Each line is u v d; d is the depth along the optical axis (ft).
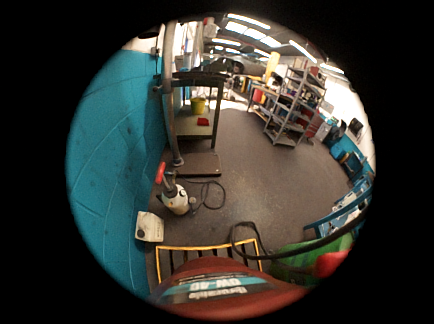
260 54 16.819
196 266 0.958
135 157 1.862
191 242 1.990
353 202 0.854
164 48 0.767
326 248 0.674
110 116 0.872
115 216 0.989
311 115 5.415
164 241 1.849
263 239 2.205
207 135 3.815
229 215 2.611
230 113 7.647
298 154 5.391
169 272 1.141
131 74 0.946
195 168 3.279
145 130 2.244
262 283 0.375
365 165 3.104
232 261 1.284
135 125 1.713
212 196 2.924
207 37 0.804
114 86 0.688
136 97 1.453
